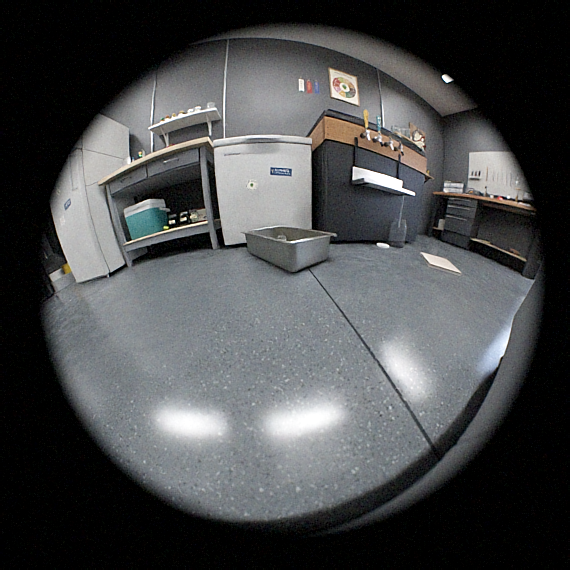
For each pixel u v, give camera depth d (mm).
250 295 473
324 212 958
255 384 213
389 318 342
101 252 626
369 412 155
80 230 426
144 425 101
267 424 153
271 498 60
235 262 776
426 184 1655
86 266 561
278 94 846
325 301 432
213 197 1300
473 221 1095
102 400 92
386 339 282
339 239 1058
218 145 667
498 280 458
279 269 662
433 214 1792
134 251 1050
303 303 428
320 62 612
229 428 141
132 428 86
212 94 692
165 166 669
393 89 792
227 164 751
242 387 206
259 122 1000
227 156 723
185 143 604
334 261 741
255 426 149
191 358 247
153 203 847
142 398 140
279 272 633
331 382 213
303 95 883
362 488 60
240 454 109
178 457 82
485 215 1040
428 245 1277
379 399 170
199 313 385
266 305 423
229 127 961
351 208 956
